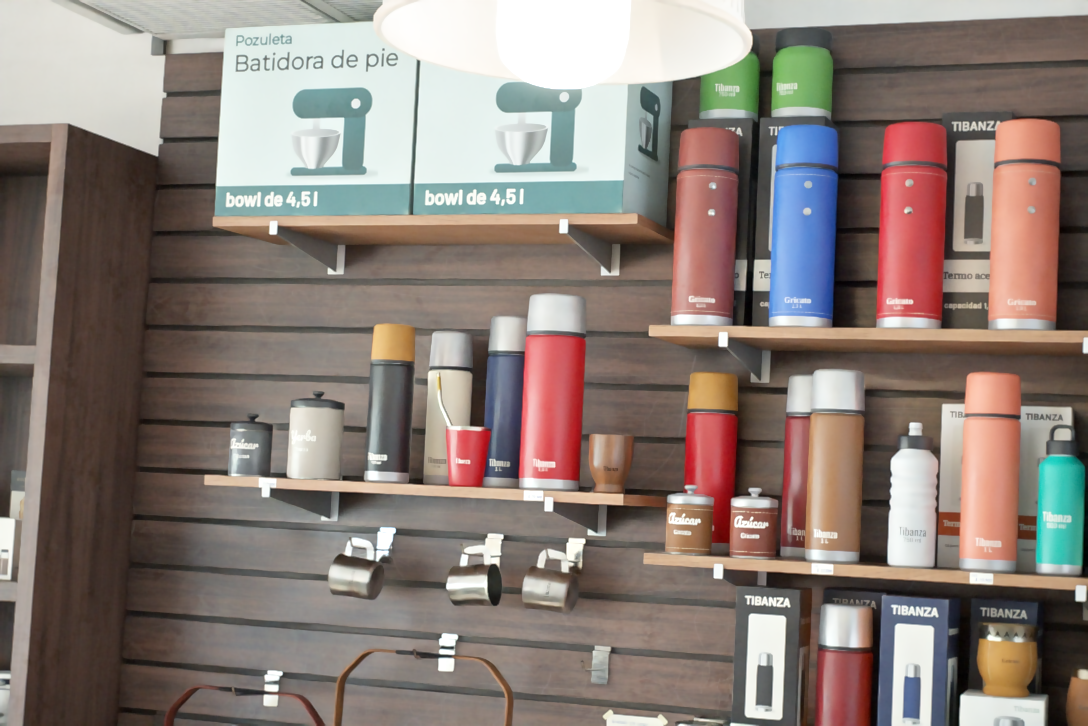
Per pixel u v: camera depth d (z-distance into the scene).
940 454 3.273
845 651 3.063
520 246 3.584
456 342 3.509
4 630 3.915
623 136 3.252
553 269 3.556
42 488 3.543
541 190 3.299
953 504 3.157
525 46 1.986
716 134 3.227
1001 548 3.004
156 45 3.913
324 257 3.664
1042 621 3.147
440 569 3.578
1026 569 3.107
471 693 3.547
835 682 3.060
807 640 3.153
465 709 3.533
